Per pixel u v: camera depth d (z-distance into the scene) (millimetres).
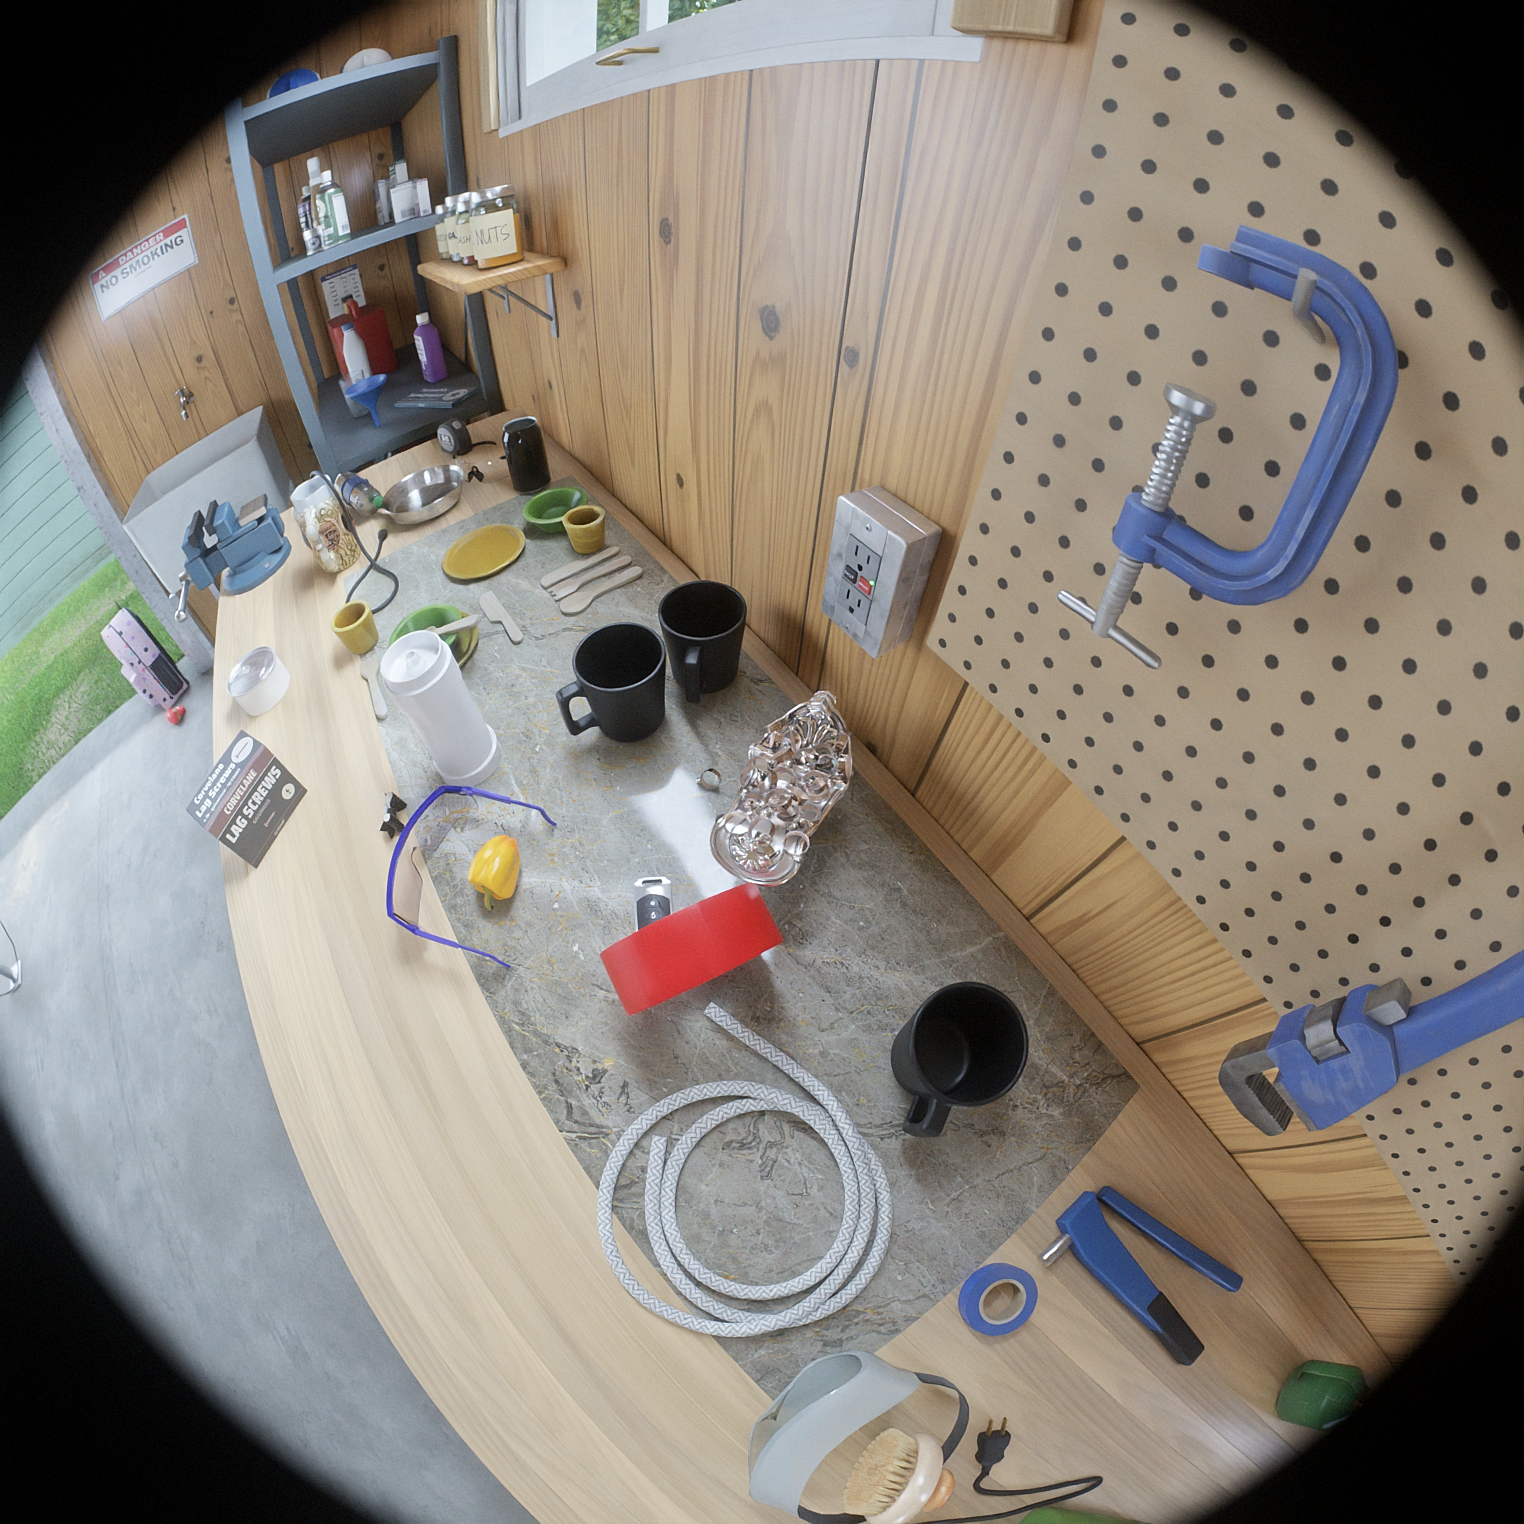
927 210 243
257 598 703
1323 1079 198
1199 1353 260
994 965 496
